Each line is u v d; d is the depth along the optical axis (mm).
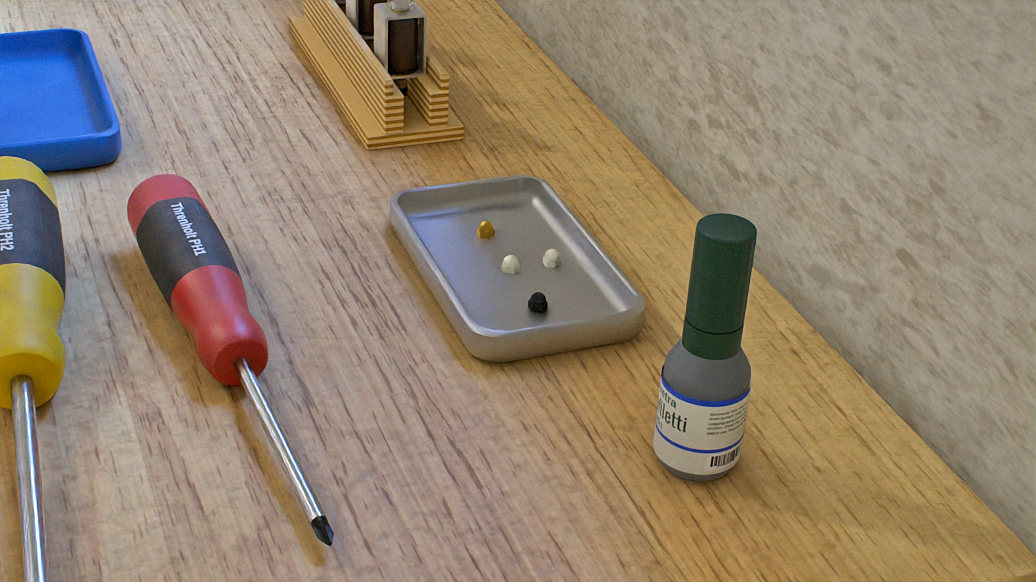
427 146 594
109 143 559
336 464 421
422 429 436
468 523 402
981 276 433
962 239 439
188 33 679
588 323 469
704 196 589
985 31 415
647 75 622
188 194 496
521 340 463
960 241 440
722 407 406
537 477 420
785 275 539
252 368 446
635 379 464
